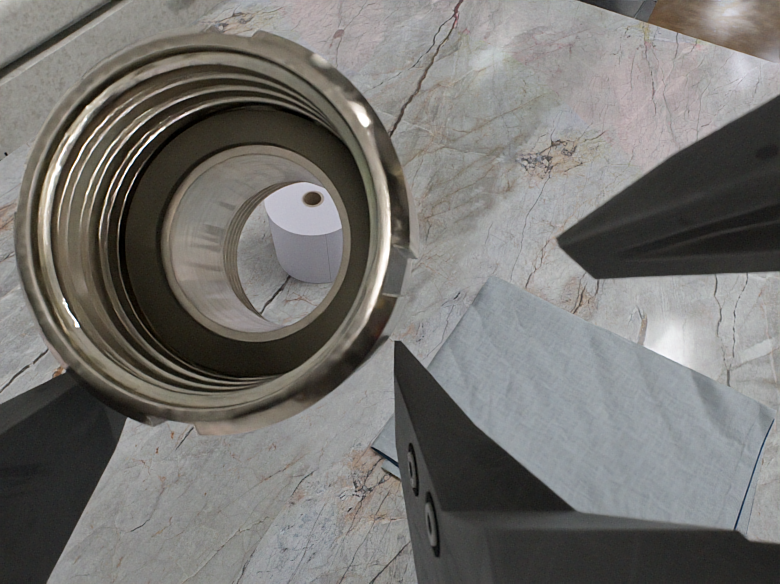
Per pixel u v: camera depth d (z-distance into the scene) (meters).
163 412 0.095
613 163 0.498
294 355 0.118
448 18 0.610
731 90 0.555
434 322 0.407
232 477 0.345
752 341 0.405
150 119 0.111
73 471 0.106
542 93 0.547
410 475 0.093
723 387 0.376
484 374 0.381
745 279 0.434
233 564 0.320
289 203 0.389
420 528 0.090
